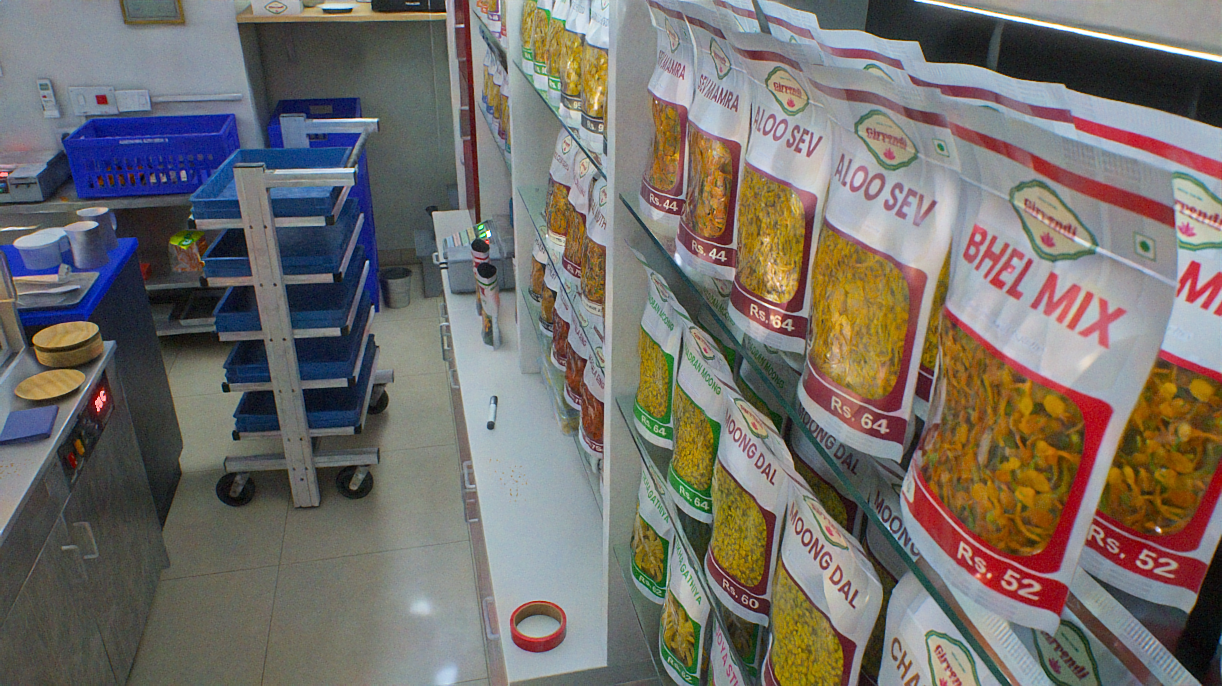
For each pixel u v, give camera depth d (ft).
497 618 4.826
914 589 1.827
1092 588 1.703
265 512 10.122
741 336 3.240
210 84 13.090
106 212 9.181
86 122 12.634
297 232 10.225
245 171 8.370
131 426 8.340
